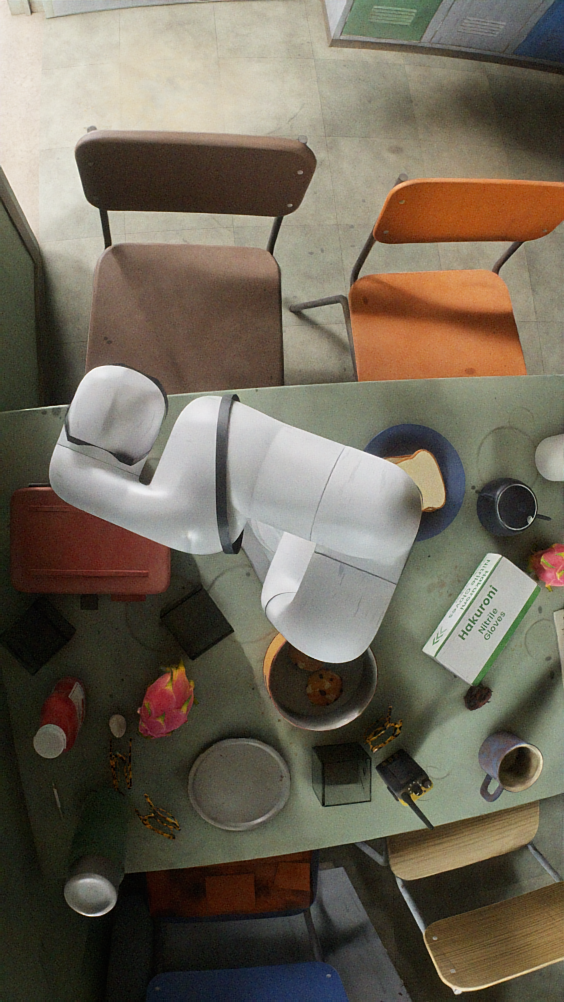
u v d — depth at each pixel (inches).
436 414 42.71
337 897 63.40
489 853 55.91
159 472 20.37
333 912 60.65
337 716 40.64
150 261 51.25
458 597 42.57
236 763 40.76
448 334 54.80
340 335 71.57
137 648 40.13
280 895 52.43
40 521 36.04
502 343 55.53
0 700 39.65
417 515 19.94
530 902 47.92
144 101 68.21
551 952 41.89
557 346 75.42
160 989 42.91
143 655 40.19
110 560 36.61
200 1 68.33
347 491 18.90
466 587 42.46
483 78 74.21
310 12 70.90
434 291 54.61
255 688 41.17
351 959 52.48
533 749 40.70
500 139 74.46
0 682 40.29
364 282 53.73
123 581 36.72
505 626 41.02
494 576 40.88
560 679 44.24
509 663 43.62
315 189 71.09
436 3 61.72
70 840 39.53
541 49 69.72
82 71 67.09
